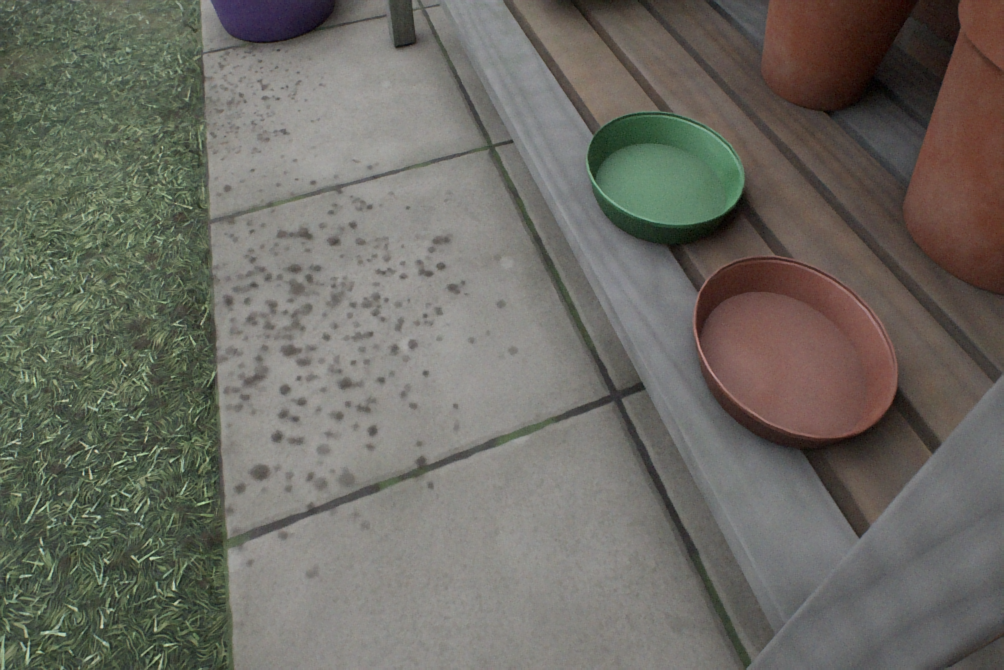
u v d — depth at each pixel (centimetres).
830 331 44.4
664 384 42.0
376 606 56.2
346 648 54.1
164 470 64.0
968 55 41.5
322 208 87.7
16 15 121.2
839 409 40.6
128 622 55.3
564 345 73.7
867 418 38.7
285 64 110.5
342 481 63.4
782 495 37.4
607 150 55.8
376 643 54.4
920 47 70.5
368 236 84.4
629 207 52.0
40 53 112.9
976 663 53.7
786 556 35.2
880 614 23.6
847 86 58.9
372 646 54.3
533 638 54.8
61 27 118.6
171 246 83.3
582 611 56.1
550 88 63.1
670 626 55.4
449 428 67.1
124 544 59.4
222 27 118.5
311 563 58.5
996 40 38.2
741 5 74.1
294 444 65.8
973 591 19.3
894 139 58.5
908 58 67.3
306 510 61.5
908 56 67.5
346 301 77.5
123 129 99.0
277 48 113.8
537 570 58.3
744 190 53.9
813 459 40.1
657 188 53.4
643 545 59.7
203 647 54.1
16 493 62.3
